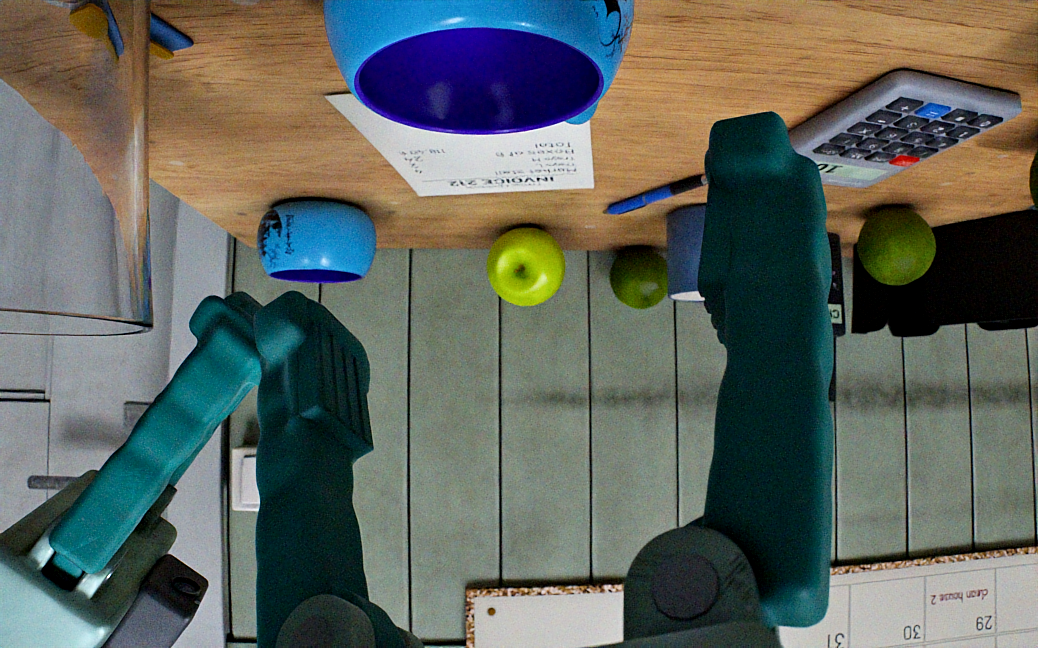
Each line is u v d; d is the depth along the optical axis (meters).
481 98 0.281
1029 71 0.329
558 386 0.818
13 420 0.826
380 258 0.817
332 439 0.155
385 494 0.787
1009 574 0.833
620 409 0.822
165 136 0.430
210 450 0.759
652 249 0.824
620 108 0.404
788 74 0.351
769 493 0.093
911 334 0.827
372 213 0.648
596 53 0.209
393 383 0.802
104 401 0.840
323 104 0.392
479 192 0.575
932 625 0.816
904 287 0.833
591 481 0.812
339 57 0.218
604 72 0.221
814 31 0.304
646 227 0.711
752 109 0.400
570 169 0.519
